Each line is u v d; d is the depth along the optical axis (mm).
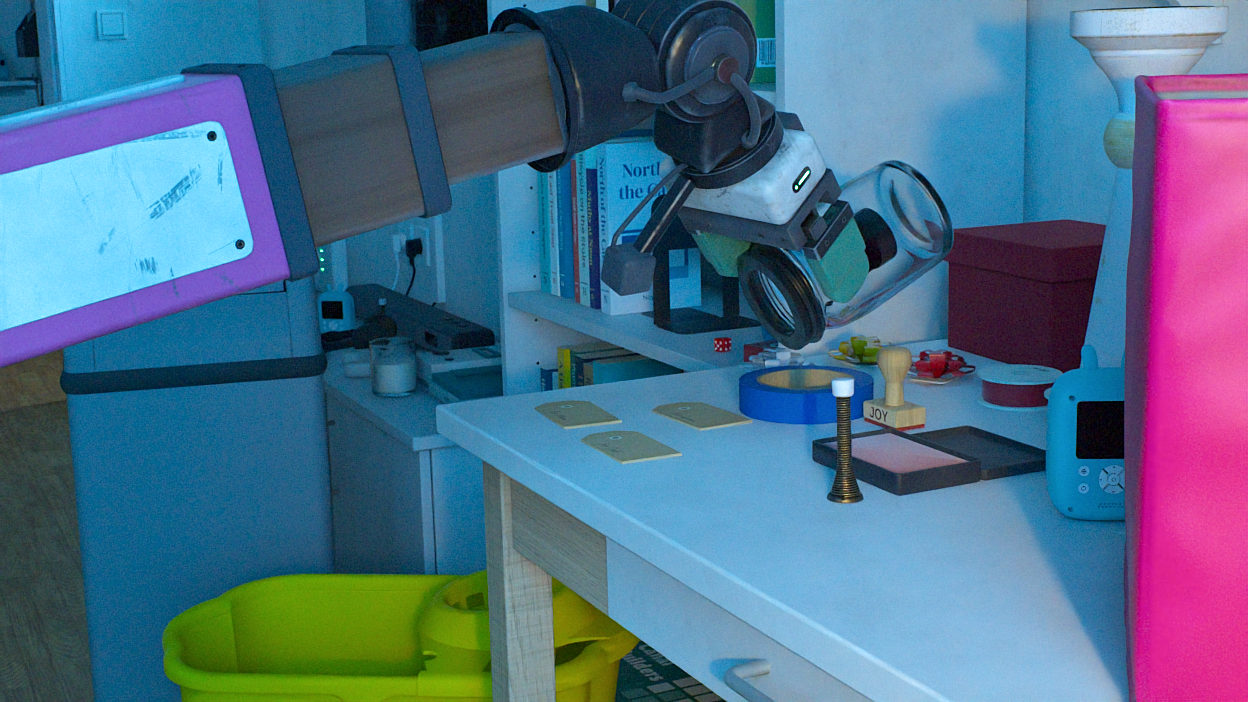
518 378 2393
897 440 1201
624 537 1091
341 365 3061
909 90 1673
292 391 2286
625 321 2105
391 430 2593
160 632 2299
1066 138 1710
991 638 851
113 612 2279
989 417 1321
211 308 2278
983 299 1546
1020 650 833
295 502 2314
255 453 2288
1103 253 1107
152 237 762
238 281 787
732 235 1029
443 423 1409
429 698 1658
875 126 1662
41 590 3262
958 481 1127
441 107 847
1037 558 974
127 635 2289
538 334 2396
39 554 3493
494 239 3248
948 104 1697
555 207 2301
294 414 2292
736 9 930
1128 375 888
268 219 790
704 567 989
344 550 2978
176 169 763
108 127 746
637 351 1989
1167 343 705
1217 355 700
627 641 1734
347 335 3255
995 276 1525
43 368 5506
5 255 729
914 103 1678
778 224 986
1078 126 1692
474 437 1340
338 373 2989
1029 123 1761
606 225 2137
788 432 1292
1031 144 1761
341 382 2910
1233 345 697
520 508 1367
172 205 764
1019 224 1614
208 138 769
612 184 2125
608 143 2126
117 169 749
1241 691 726
